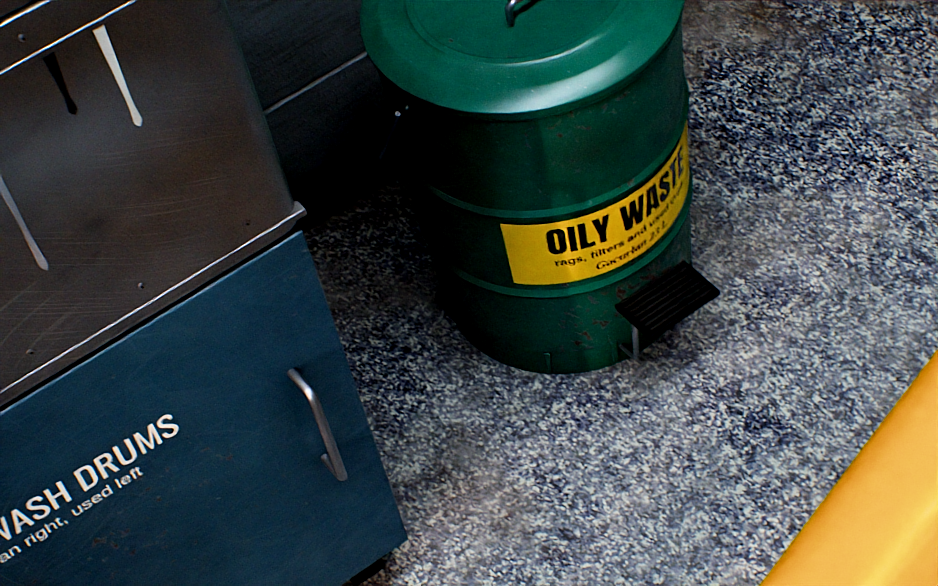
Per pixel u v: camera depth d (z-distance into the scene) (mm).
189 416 1550
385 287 2227
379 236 2284
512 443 2046
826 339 2074
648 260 1980
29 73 1231
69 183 1311
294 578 1798
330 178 2273
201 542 1670
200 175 1383
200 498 1629
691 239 2202
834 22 2408
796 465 1971
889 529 719
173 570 1670
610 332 2044
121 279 1401
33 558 1542
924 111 2280
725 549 1917
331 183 2279
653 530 1945
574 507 1978
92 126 1291
